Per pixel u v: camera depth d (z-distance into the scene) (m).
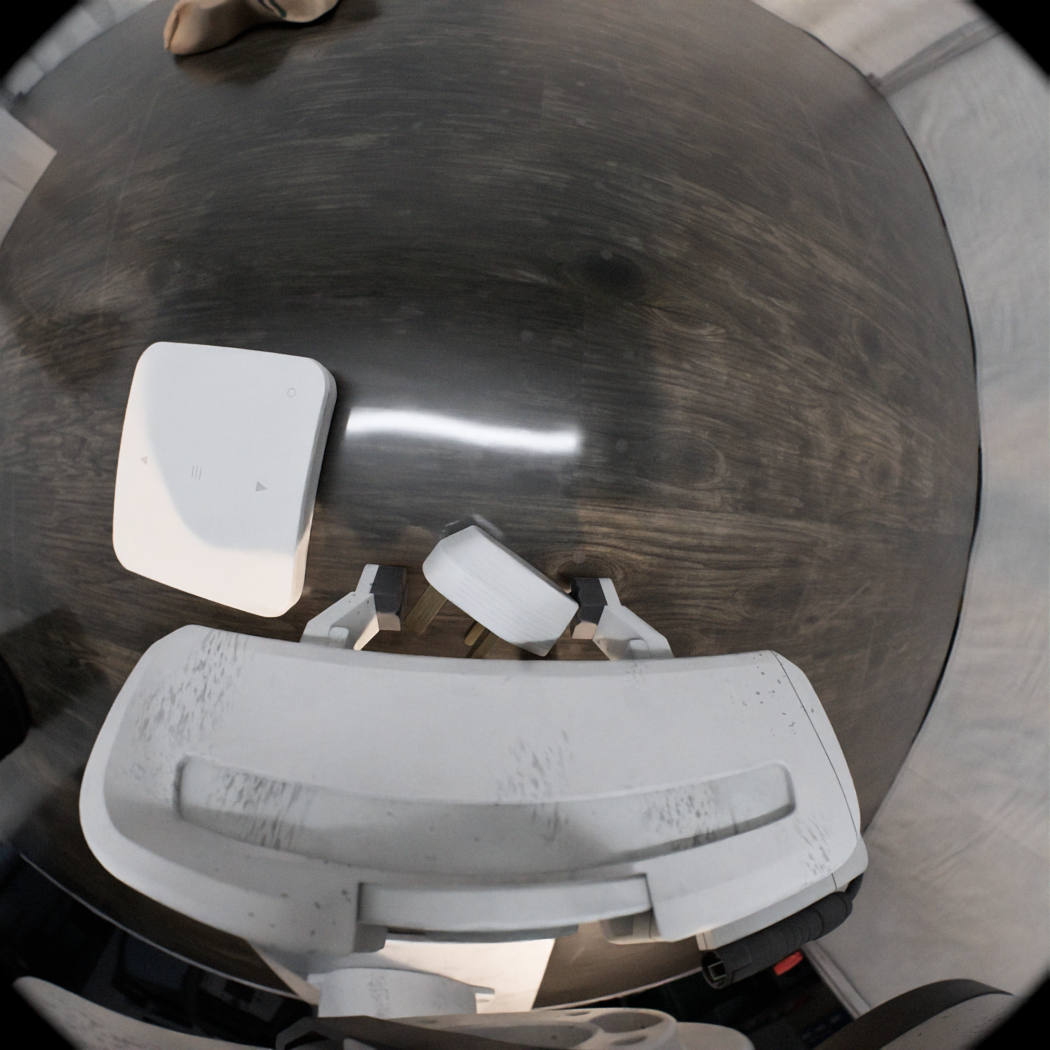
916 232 0.185
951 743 0.222
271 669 0.081
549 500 0.163
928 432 0.205
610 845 0.062
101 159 0.079
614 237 0.151
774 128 0.152
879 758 0.254
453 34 0.114
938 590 0.232
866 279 0.178
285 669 0.082
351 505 0.150
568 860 0.059
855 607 0.207
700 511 0.175
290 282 0.132
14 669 0.114
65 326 0.103
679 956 0.262
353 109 0.118
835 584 0.199
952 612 0.246
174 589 0.140
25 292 0.084
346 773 0.065
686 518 0.174
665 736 0.083
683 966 0.274
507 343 0.151
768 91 0.146
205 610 0.144
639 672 0.099
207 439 0.119
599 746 0.079
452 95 0.125
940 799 0.205
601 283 0.154
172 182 0.104
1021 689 0.156
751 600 0.188
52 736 0.126
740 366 0.169
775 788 0.072
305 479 0.128
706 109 0.145
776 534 0.185
